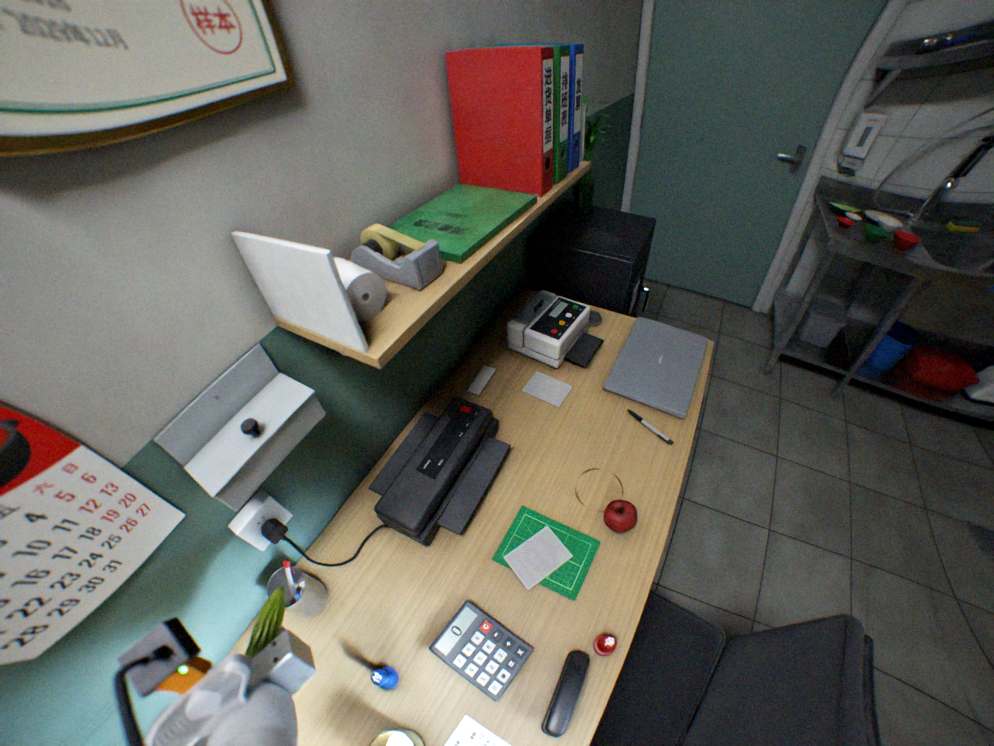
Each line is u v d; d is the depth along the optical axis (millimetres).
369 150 584
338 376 705
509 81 619
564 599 677
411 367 914
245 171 419
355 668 598
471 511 772
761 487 1556
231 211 423
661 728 697
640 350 1079
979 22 1165
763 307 2339
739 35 1432
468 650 601
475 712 550
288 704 297
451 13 600
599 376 1051
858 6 1223
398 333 489
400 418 940
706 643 817
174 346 412
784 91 1496
